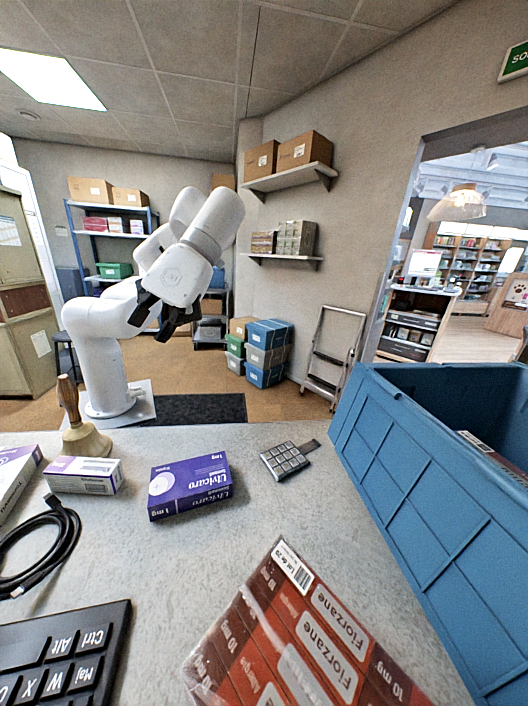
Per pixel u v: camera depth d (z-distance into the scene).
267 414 1.870
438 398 0.357
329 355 2.006
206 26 1.247
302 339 2.202
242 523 0.299
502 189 4.498
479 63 1.051
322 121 1.633
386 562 0.269
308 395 2.169
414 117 1.258
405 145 1.312
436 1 1.063
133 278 0.668
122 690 0.181
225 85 1.670
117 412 0.590
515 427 0.355
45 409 1.768
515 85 0.990
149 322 0.588
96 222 2.828
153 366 2.532
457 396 0.361
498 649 0.146
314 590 0.178
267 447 0.422
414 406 0.231
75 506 0.307
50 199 2.963
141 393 0.643
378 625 0.222
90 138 2.613
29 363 1.800
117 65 1.547
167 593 0.234
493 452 0.279
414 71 1.220
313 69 1.482
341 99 1.512
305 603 0.171
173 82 1.672
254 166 1.871
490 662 0.149
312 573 0.188
